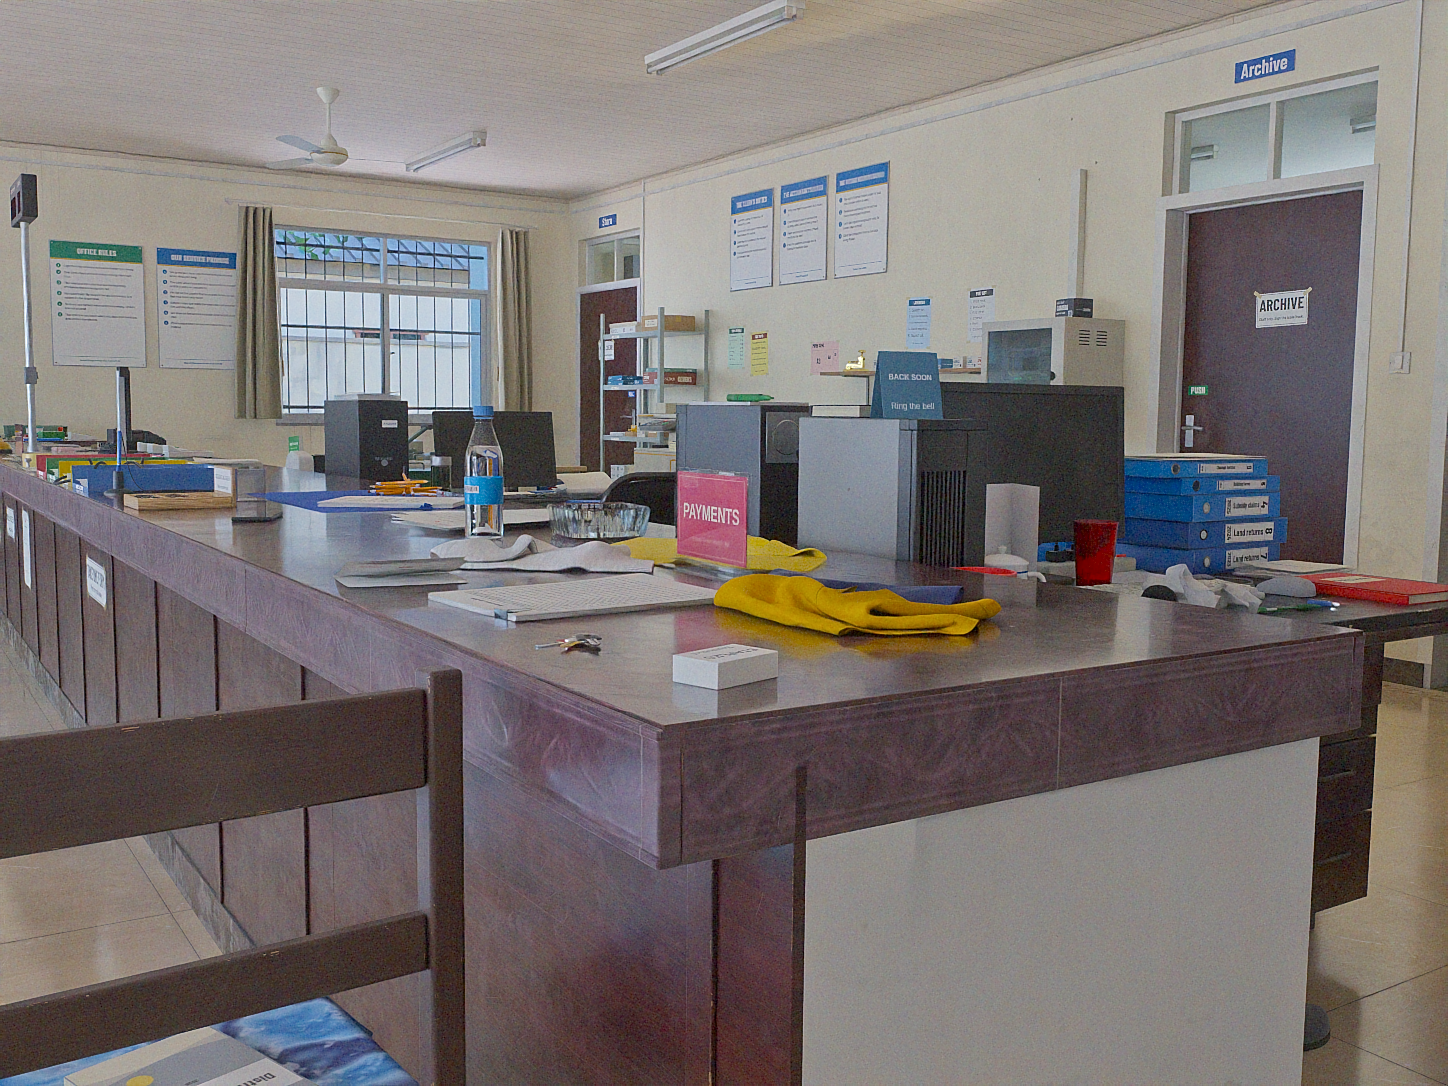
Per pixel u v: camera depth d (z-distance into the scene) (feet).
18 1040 3.168
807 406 7.826
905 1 19.317
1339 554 19.315
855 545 7.041
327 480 13.187
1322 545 19.532
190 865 9.511
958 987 3.791
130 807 3.276
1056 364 21.142
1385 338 18.060
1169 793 4.222
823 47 21.806
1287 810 4.569
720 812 3.216
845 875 3.451
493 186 35.852
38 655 16.953
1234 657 4.236
